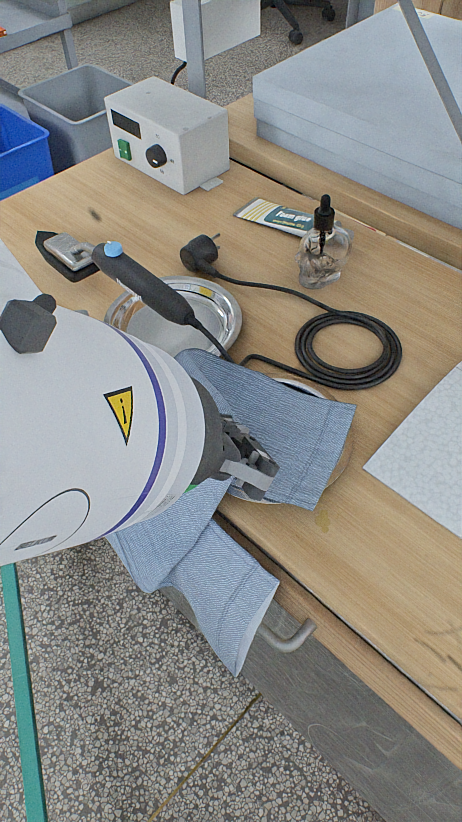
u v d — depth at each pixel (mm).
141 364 254
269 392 613
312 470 557
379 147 844
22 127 1704
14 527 185
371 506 547
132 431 231
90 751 1100
